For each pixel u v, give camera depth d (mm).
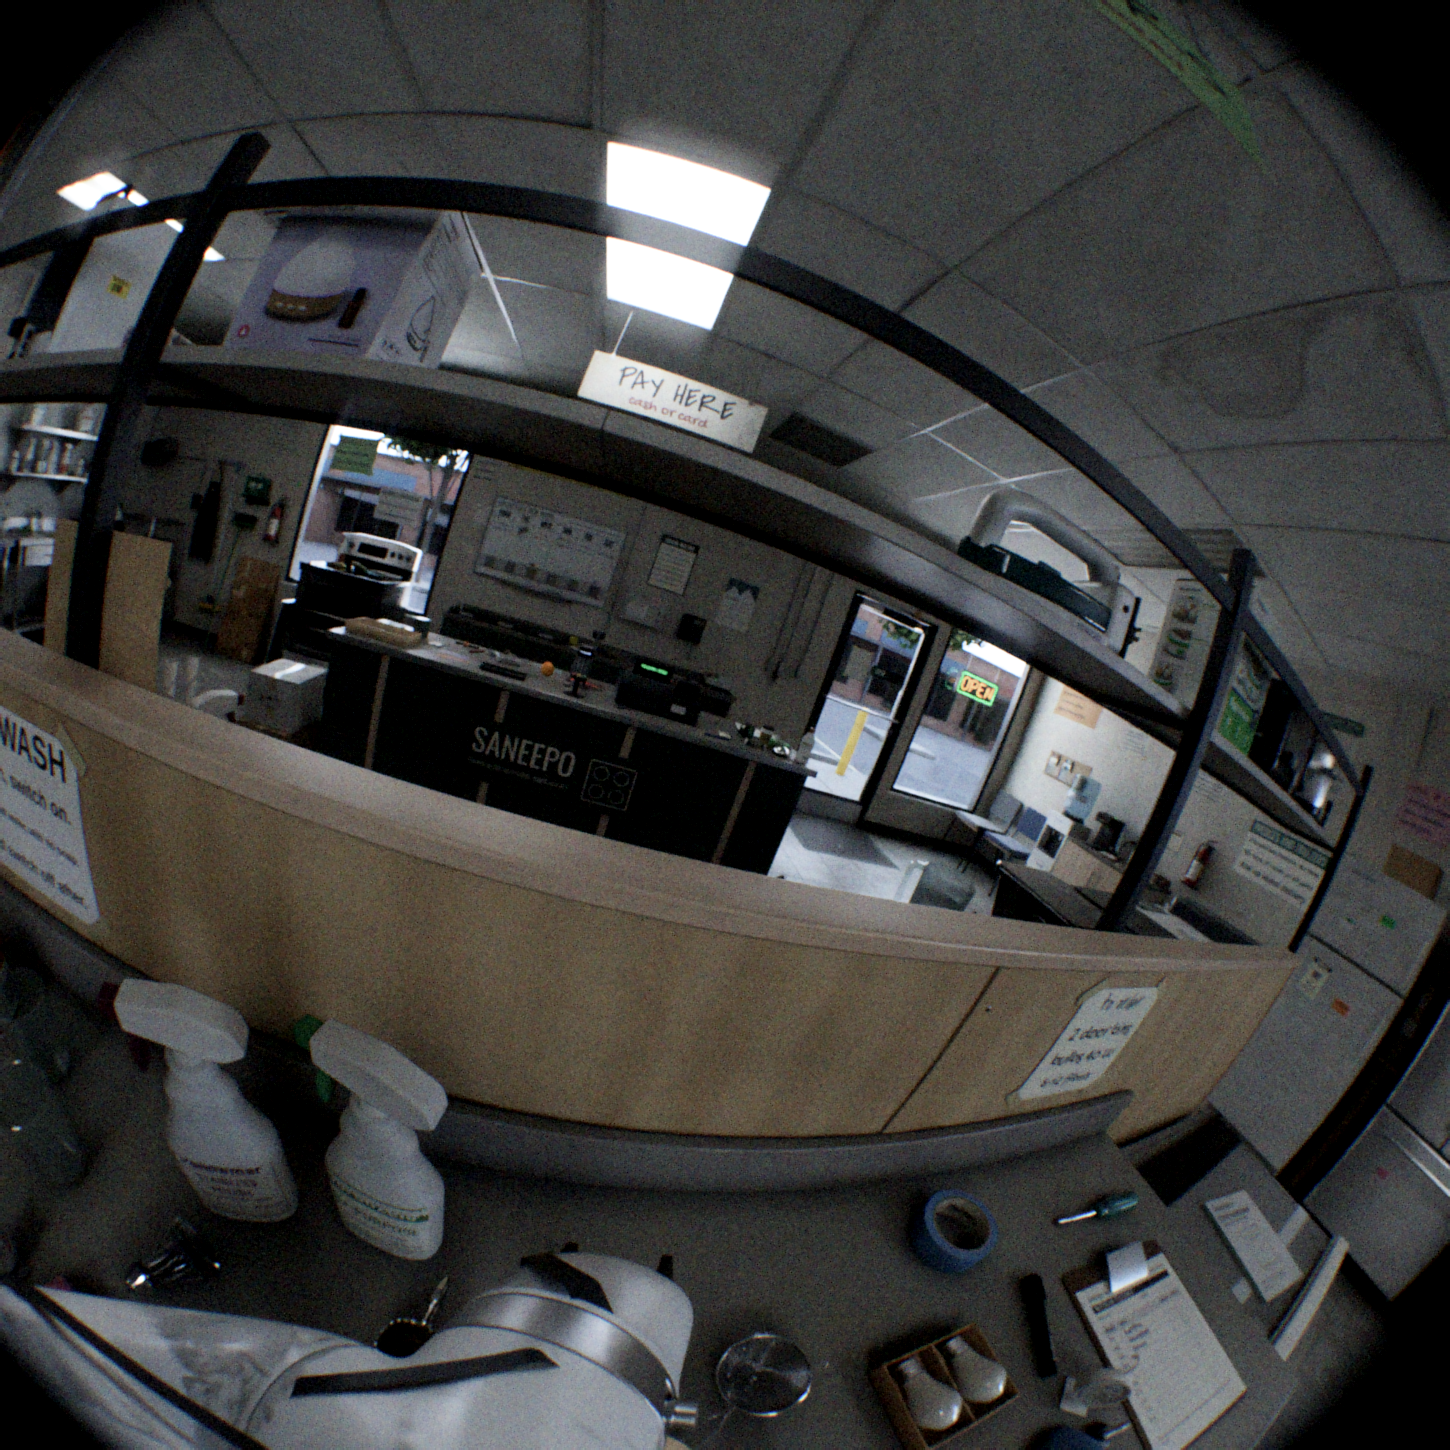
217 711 590
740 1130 453
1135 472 1805
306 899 322
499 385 337
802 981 402
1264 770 636
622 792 2554
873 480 3648
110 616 313
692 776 2597
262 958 329
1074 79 343
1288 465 1040
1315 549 1296
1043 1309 296
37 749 240
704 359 2551
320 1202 283
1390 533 821
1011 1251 396
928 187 886
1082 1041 521
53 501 1984
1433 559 681
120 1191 165
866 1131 489
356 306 304
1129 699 604
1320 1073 1177
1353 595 1302
